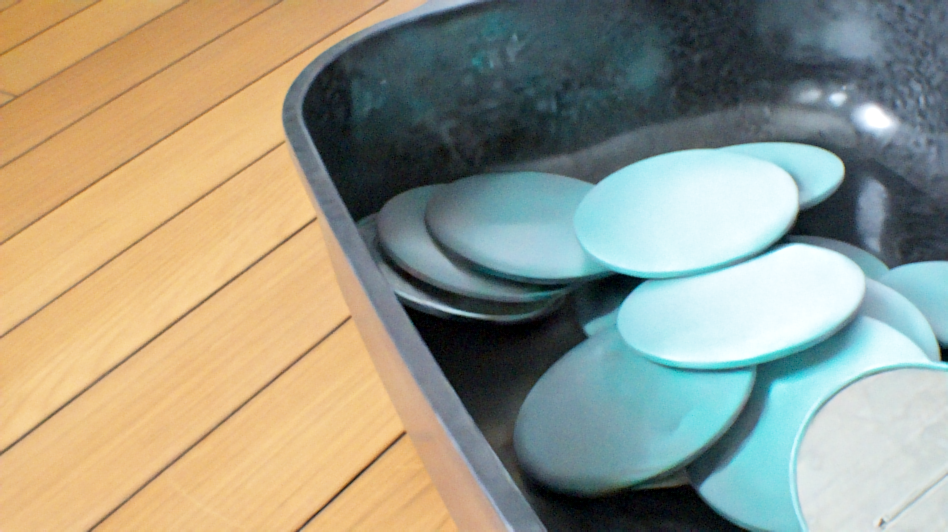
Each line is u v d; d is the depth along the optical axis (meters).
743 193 0.456
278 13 0.730
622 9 0.518
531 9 0.505
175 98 0.659
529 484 0.403
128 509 0.421
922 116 0.517
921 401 0.361
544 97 0.523
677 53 0.535
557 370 0.428
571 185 0.500
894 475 0.348
